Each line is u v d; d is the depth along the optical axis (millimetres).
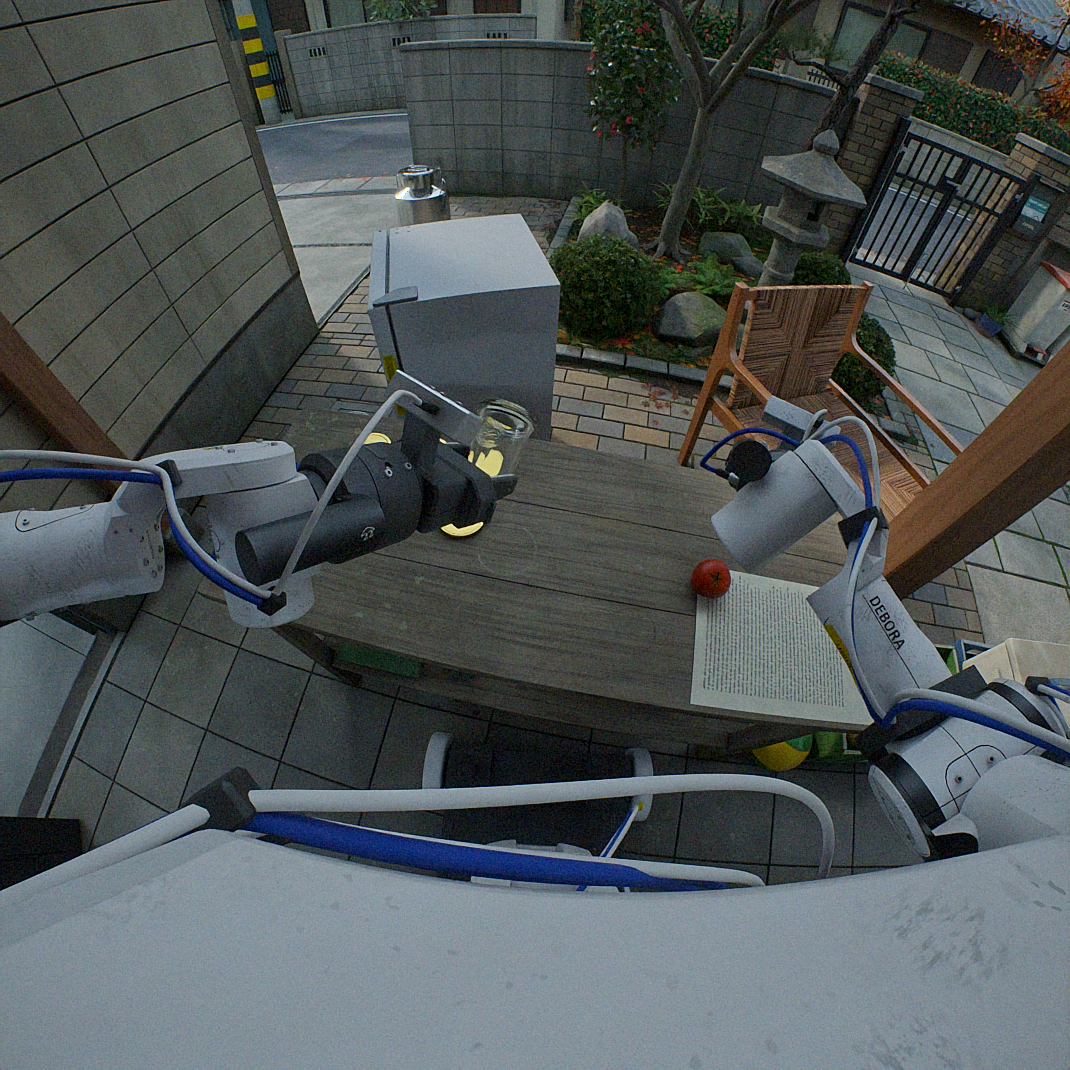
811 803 134
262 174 1500
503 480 456
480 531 783
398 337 1029
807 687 644
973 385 2339
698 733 1072
